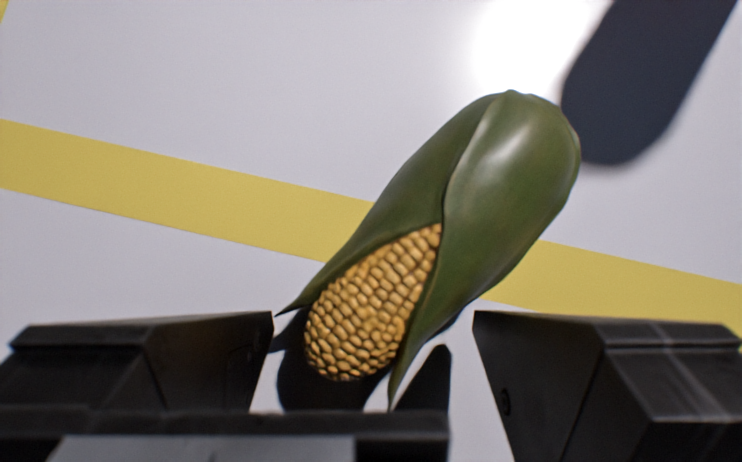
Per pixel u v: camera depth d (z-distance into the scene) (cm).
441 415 5.7
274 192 19.5
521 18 20.3
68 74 20.2
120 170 19.7
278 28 20.3
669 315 18.8
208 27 20.4
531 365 10.4
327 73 20.1
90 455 5.2
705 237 19.1
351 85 20.0
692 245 19.1
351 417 5.7
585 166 19.5
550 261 19.0
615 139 19.6
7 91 20.1
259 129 19.8
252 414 5.7
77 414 5.7
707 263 19.0
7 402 6.3
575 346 8.1
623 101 19.8
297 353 18.8
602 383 7.3
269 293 19.0
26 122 20.0
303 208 19.4
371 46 20.2
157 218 19.4
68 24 20.5
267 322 15.7
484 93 19.9
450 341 18.8
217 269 19.2
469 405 18.5
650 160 19.5
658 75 19.9
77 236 19.4
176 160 19.7
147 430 5.5
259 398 18.6
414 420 5.6
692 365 6.9
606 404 7.1
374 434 5.4
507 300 18.9
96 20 20.5
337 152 19.7
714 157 19.5
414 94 19.9
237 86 20.1
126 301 19.1
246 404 13.0
